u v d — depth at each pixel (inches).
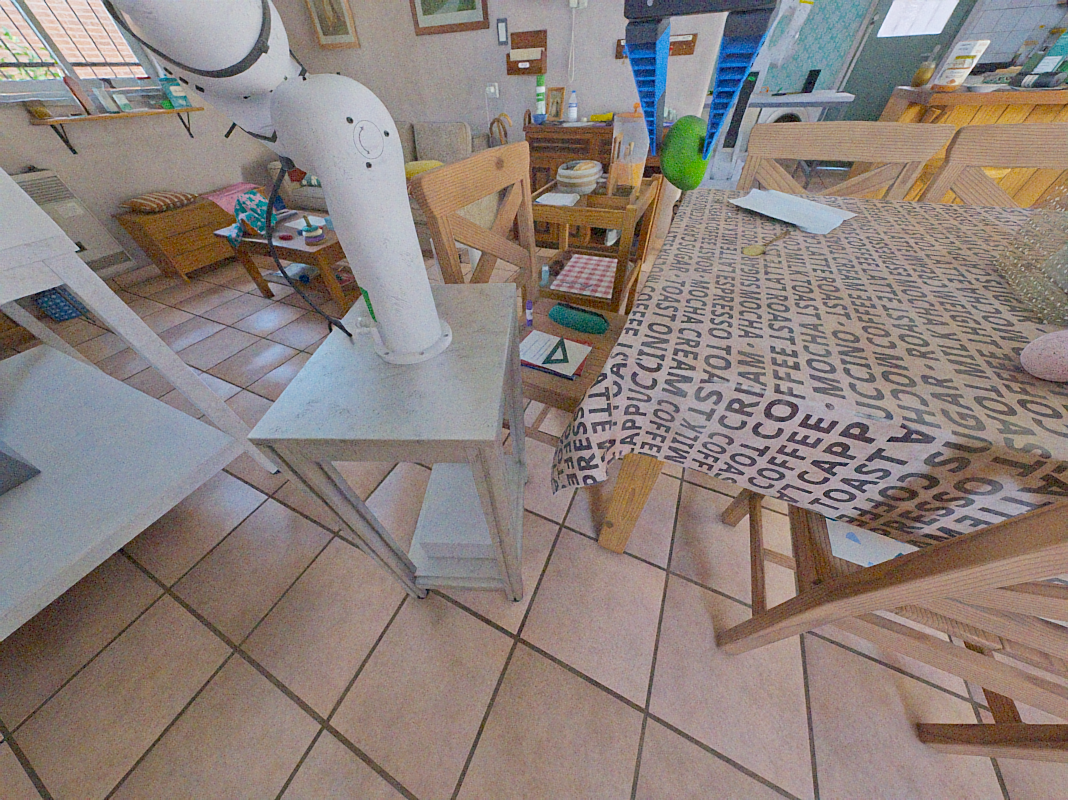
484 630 34.77
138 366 70.17
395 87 106.27
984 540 13.06
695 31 72.55
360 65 106.43
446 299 25.19
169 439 42.96
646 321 20.30
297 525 43.75
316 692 31.74
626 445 21.93
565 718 29.85
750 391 16.08
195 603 37.59
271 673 32.90
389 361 19.71
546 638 34.09
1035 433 13.42
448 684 31.80
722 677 31.46
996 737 23.51
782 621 24.12
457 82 98.03
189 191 104.90
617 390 19.55
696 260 26.44
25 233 24.98
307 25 105.36
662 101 15.47
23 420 46.44
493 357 19.85
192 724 30.48
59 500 37.11
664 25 13.10
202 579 39.39
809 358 17.37
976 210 32.15
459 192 29.43
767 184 42.39
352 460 17.23
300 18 104.89
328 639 34.71
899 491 16.00
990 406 14.59
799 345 18.19
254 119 14.07
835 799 26.10
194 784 27.86
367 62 104.96
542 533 41.82
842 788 26.47
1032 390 15.20
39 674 33.52
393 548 28.64
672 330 19.62
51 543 33.59
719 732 28.90
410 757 28.50
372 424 16.35
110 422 45.55
